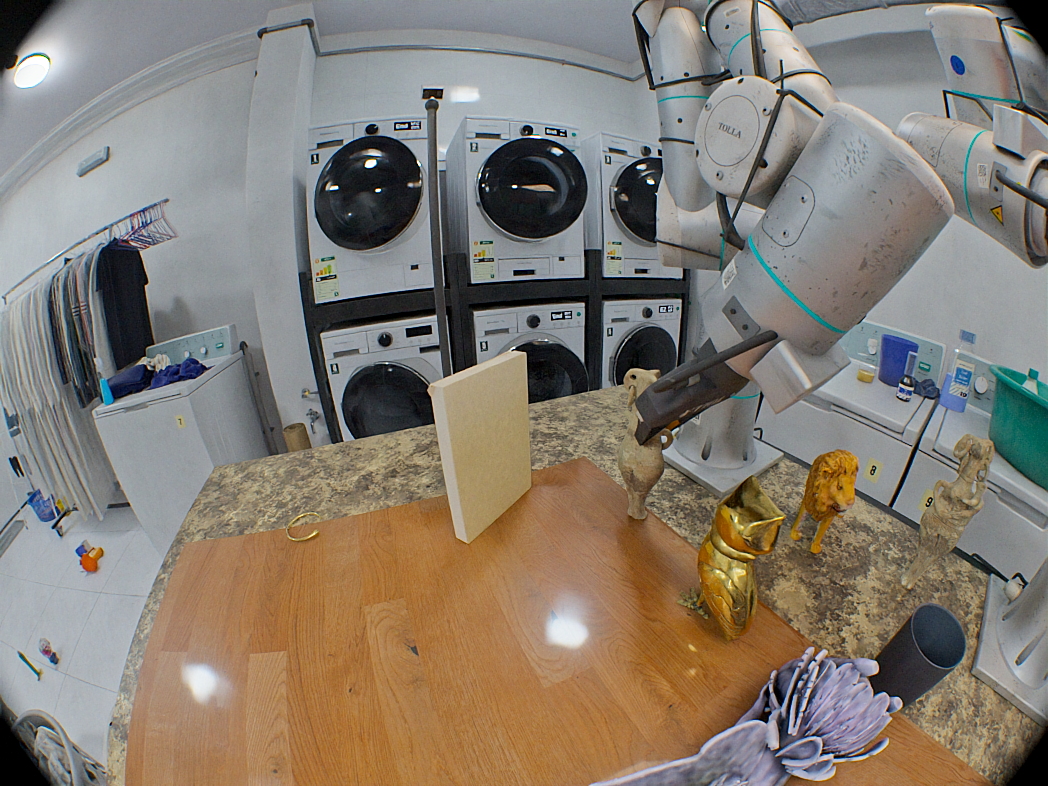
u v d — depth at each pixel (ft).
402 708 0.691
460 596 1.112
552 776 0.519
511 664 0.858
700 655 0.810
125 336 3.447
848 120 0.302
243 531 1.306
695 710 0.641
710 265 1.521
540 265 5.522
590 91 6.653
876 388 2.327
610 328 6.393
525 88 6.175
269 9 2.539
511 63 5.817
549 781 0.505
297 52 3.320
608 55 6.317
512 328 5.693
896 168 0.266
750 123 0.521
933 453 1.389
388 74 5.068
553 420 2.459
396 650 0.880
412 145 4.166
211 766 0.299
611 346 6.531
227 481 1.684
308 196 3.878
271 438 6.560
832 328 0.535
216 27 2.215
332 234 3.992
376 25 4.294
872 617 0.699
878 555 0.941
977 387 1.597
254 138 3.724
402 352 5.179
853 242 0.398
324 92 4.730
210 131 3.973
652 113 6.752
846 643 0.661
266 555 1.189
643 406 0.968
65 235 2.623
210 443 3.670
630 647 0.885
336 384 4.934
